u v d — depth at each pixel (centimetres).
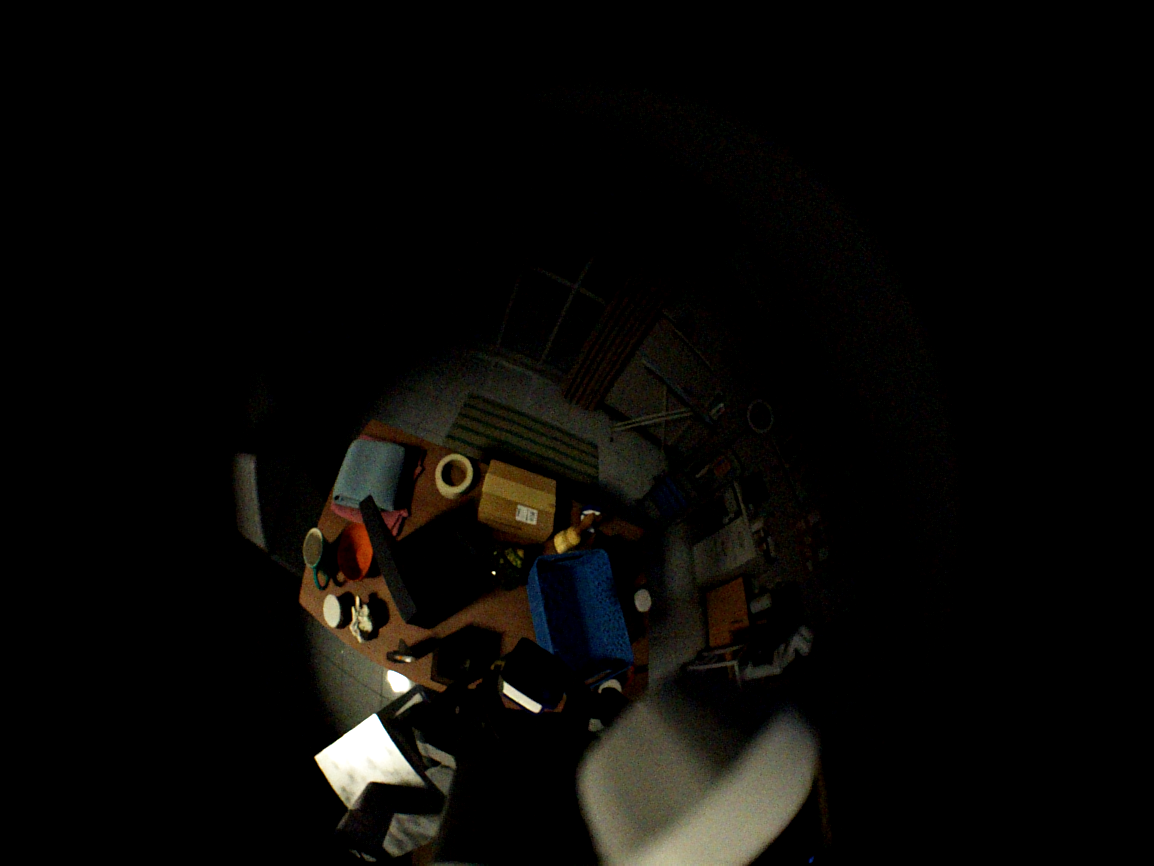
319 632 32.8
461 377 153.1
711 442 264.3
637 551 78.5
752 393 196.0
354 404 82.4
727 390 201.9
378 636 26.8
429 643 34.4
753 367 171.0
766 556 162.5
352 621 23.0
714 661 151.1
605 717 12.1
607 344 164.6
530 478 58.1
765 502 197.2
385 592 31.7
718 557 188.2
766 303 101.5
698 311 142.8
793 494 164.4
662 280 114.5
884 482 56.8
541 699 13.5
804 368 144.0
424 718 6.0
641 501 193.0
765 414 209.0
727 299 124.7
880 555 57.6
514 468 56.5
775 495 186.1
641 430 260.5
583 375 191.5
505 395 172.5
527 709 17.2
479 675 37.9
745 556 161.3
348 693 34.0
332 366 44.7
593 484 184.7
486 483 50.2
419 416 119.1
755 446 220.5
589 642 55.0
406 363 122.8
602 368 183.9
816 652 99.5
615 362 185.1
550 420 189.4
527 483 57.0
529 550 57.4
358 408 84.9
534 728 8.5
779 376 166.9
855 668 53.2
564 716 9.2
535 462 161.9
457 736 7.7
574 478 176.5
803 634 83.2
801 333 110.0
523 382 191.5
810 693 87.3
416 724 5.3
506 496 52.0
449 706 7.9
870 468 74.1
